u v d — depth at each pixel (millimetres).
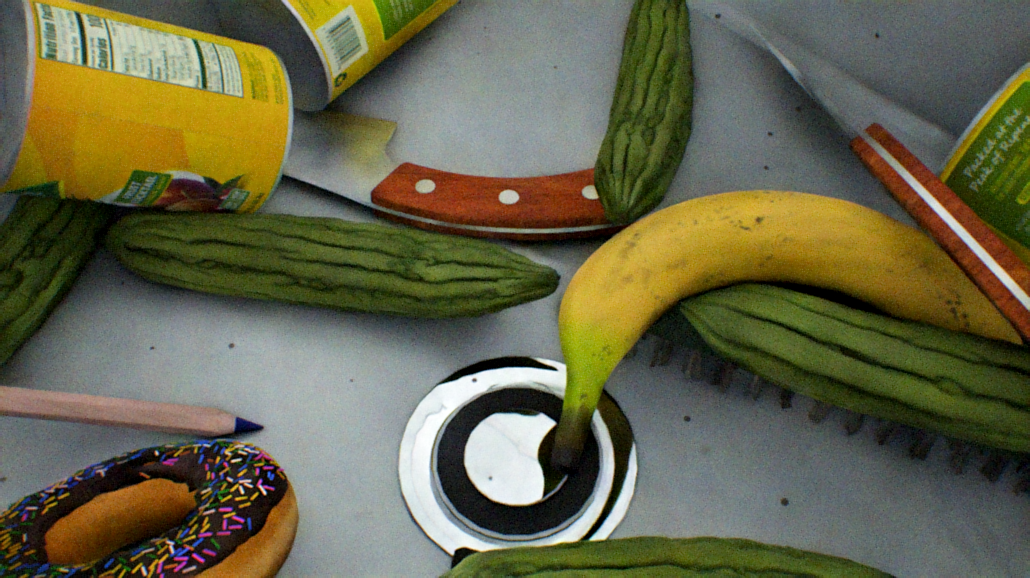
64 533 332
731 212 367
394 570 363
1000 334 355
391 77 513
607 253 362
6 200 466
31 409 375
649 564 289
